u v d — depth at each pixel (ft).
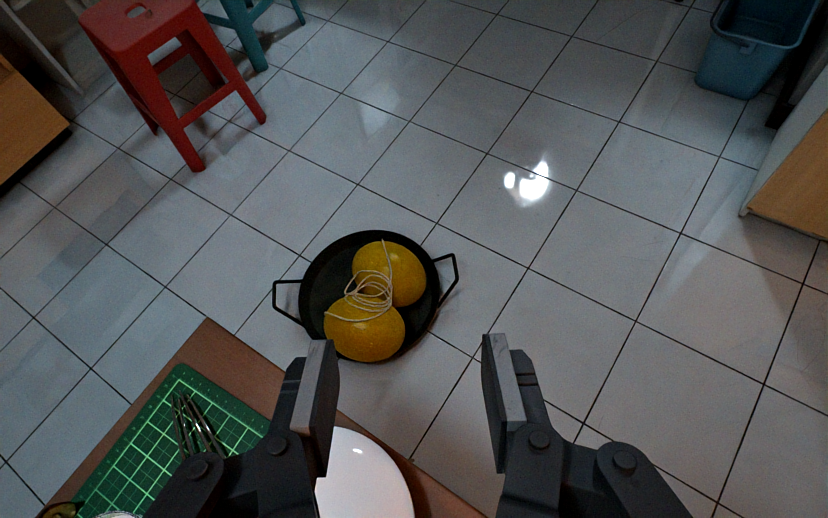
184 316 4.697
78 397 4.463
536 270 4.398
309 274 4.626
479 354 4.120
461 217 4.766
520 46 5.730
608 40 5.574
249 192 5.293
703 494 3.435
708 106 4.955
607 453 0.375
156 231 5.227
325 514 1.295
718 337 3.908
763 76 4.624
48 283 5.111
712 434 3.598
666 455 3.578
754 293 4.027
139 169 5.688
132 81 4.562
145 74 4.538
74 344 4.727
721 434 3.590
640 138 4.894
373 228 4.853
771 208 4.037
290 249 4.878
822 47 4.235
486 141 5.154
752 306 3.981
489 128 5.229
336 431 1.460
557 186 4.773
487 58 5.716
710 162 4.654
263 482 0.374
